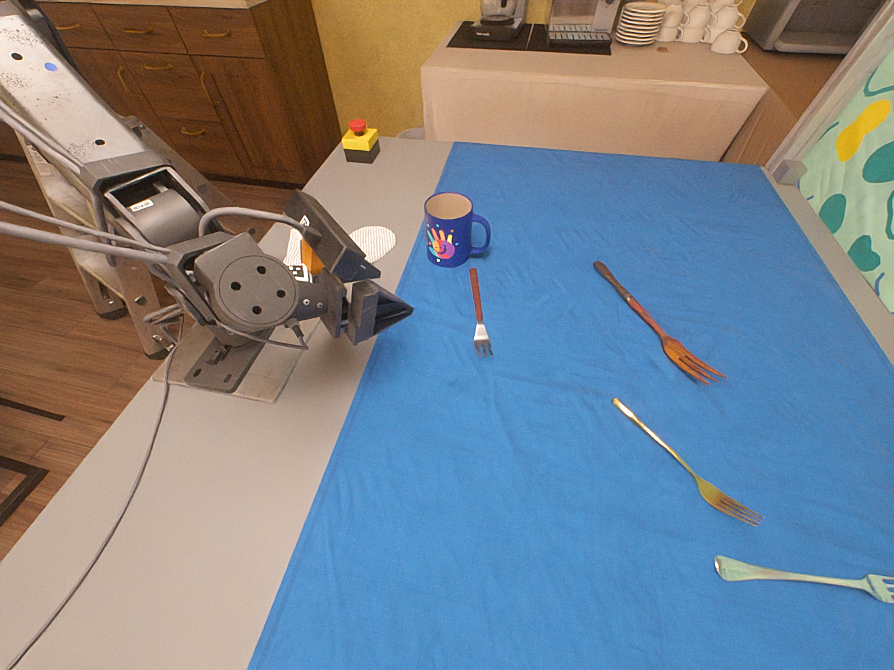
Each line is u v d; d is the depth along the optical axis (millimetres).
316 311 377
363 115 2228
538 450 427
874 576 344
